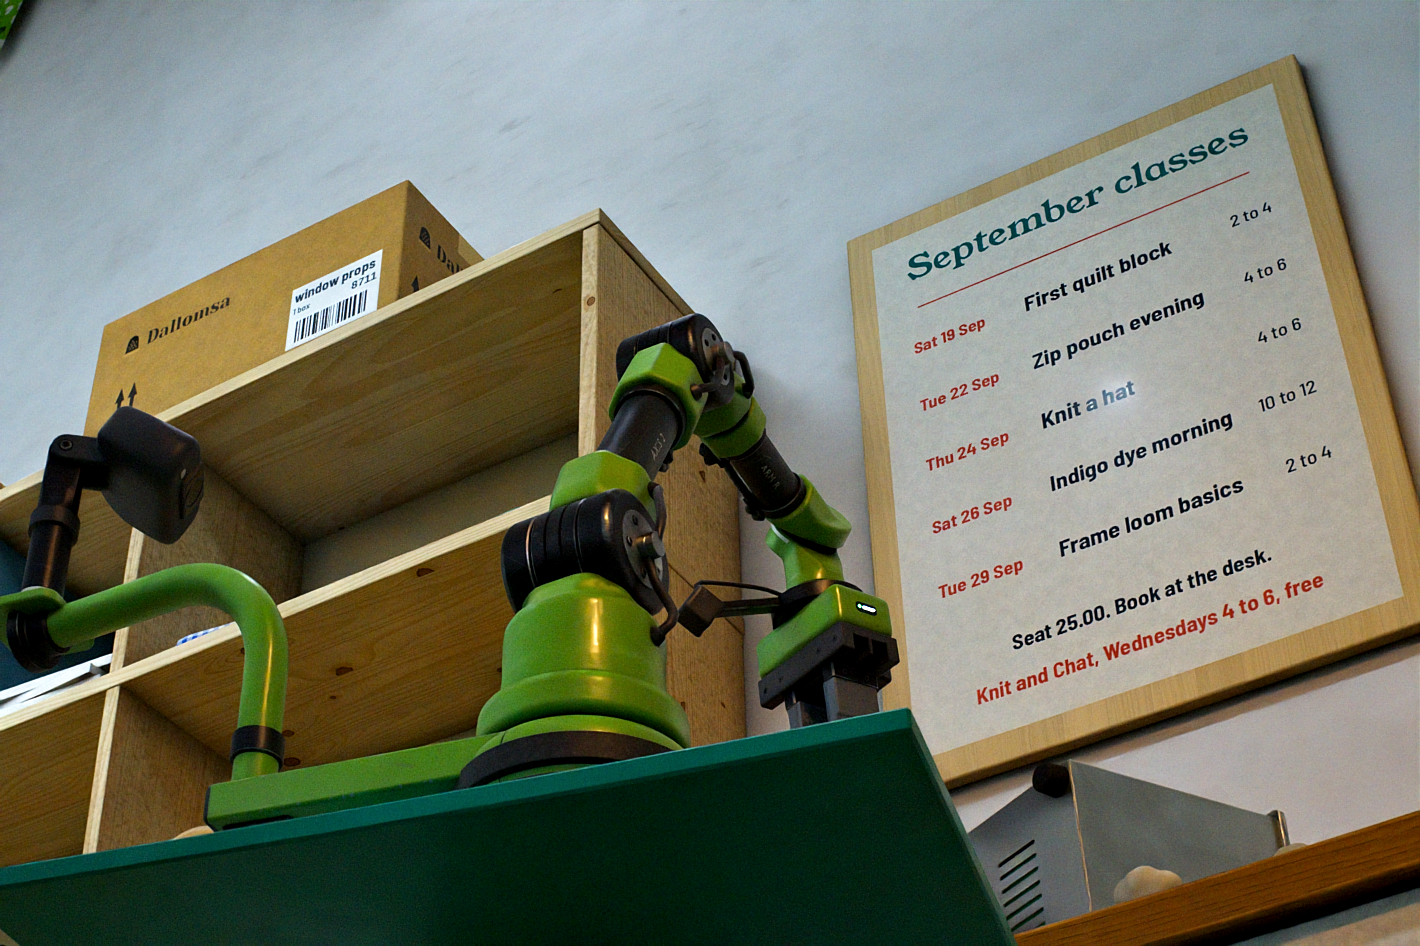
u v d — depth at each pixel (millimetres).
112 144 3511
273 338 2492
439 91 3068
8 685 2569
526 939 1051
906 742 918
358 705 2327
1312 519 1926
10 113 3785
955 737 2011
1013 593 2062
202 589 1357
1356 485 1919
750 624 2242
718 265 2558
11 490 2608
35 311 3362
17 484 2608
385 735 2373
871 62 2604
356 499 2615
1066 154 2326
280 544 2636
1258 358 2050
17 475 3141
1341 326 2018
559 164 2826
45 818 2511
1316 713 1844
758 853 988
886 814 963
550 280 2335
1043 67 2443
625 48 2884
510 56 3019
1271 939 1270
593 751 1156
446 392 2470
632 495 1313
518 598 1289
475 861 991
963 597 2091
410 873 1000
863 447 2263
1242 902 1276
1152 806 1499
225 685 2297
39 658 1415
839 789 946
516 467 2548
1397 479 1899
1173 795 1517
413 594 2175
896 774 938
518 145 2896
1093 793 1475
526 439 2534
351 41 3271
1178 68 2330
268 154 3227
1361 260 2067
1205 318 2110
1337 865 1255
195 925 1040
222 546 2534
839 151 2551
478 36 3090
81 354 3218
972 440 2188
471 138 2963
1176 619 1949
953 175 2429
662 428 1432
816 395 2363
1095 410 2124
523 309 2368
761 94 2682
